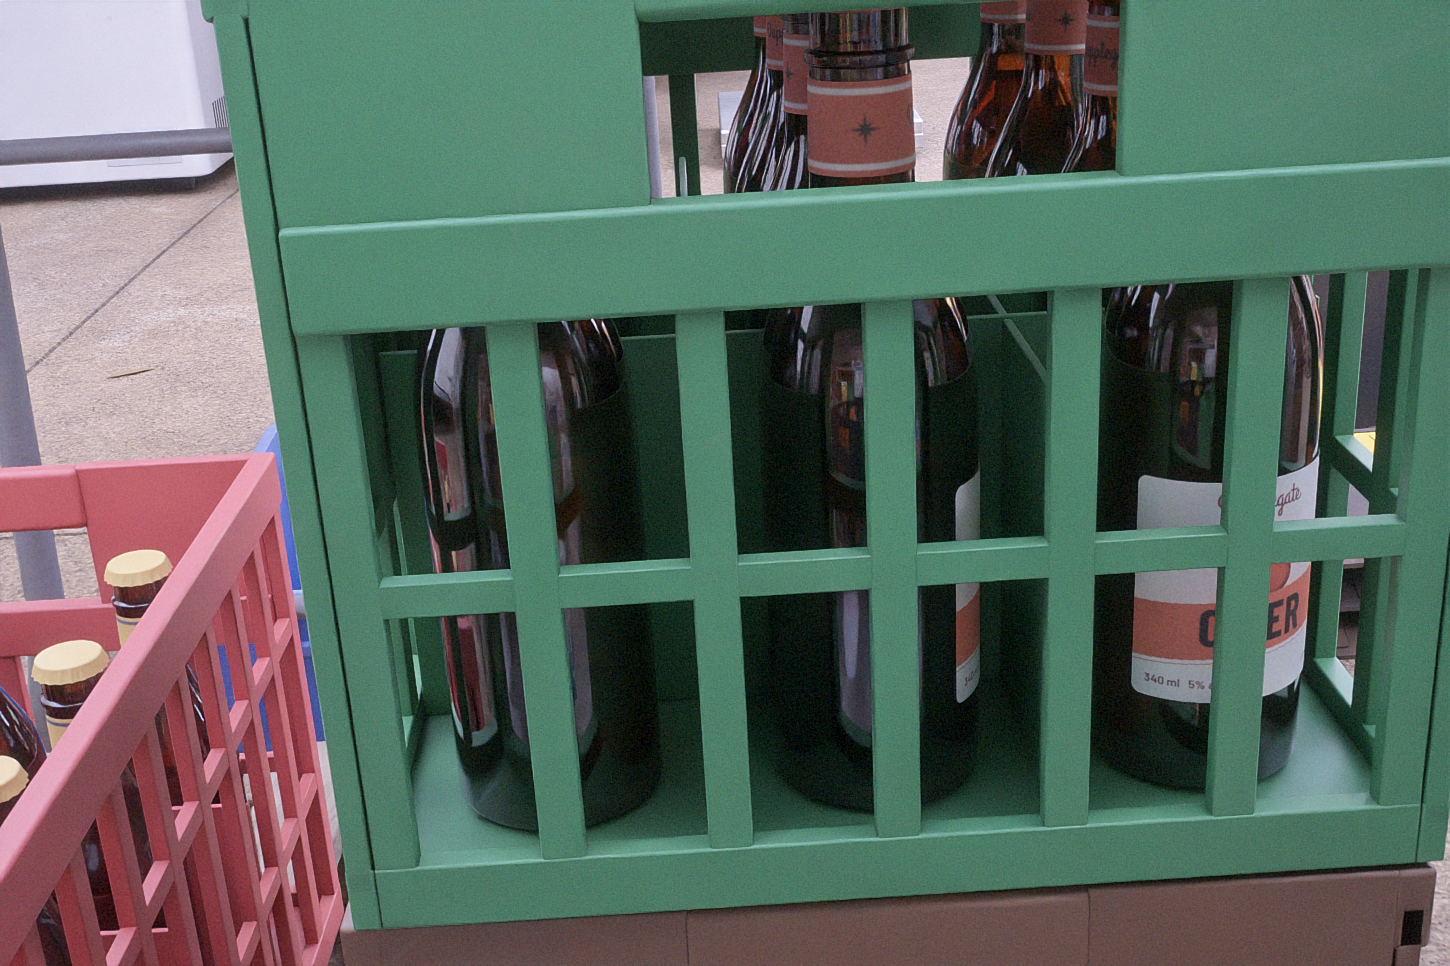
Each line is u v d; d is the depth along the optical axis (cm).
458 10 39.0
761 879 47.6
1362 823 47.5
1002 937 48.6
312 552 43.7
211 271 293.3
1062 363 42.5
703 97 435.8
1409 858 48.0
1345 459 51.7
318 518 43.4
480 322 41.5
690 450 43.1
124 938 63.0
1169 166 40.8
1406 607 45.2
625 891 47.6
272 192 40.6
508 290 41.2
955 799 50.6
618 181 40.5
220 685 75.2
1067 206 40.9
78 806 57.9
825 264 41.2
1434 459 43.7
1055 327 42.2
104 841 62.3
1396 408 47.8
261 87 39.5
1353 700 52.2
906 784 46.7
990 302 54.6
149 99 346.6
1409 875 48.2
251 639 88.3
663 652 56.4
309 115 39.8
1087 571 44.6
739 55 77.8
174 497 85.6
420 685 57.1
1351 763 51.2
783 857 47.4
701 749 54.1
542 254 40.9
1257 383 42.9
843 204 40.7
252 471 83.1
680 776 52.6
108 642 88.2
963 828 47.5
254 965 79.8
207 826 72.3
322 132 39.9
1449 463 43.8
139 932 63.7
